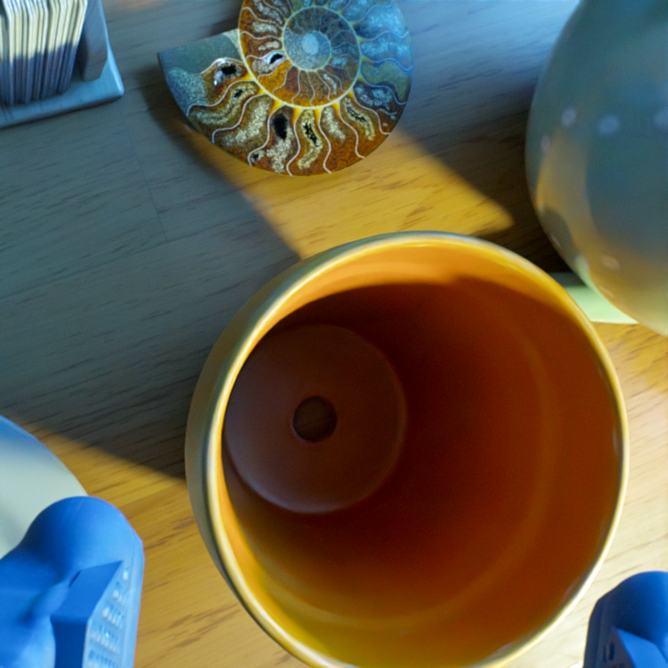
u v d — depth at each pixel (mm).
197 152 418
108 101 404
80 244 405
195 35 417
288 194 430
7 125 390
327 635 325
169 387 416
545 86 373
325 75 420
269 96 413
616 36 326
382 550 392
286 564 360
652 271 335
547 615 325
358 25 424
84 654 141
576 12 364
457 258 326
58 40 309
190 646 420
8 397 397
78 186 404
